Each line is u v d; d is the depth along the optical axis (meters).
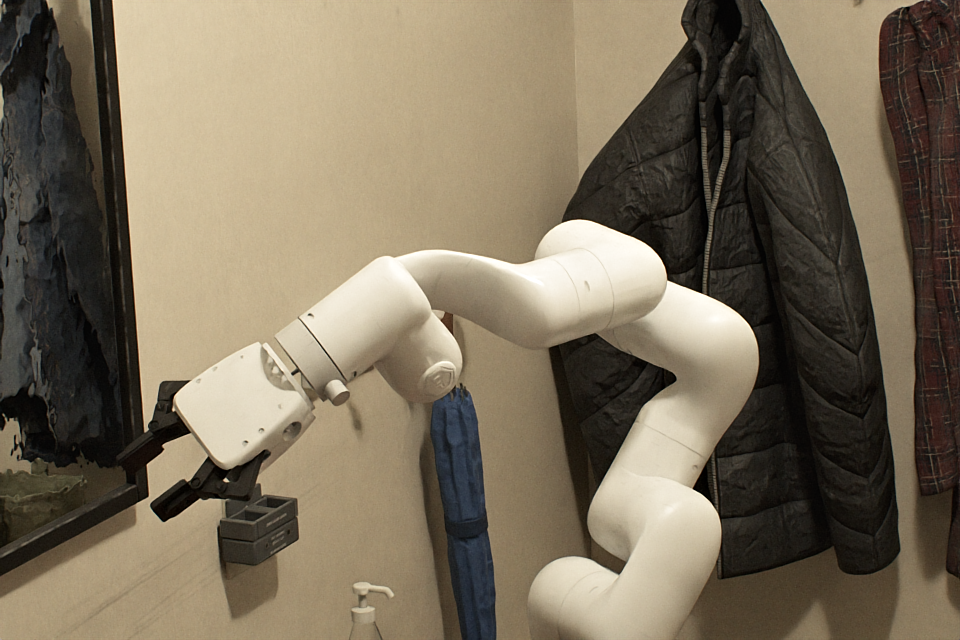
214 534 3.191
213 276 3.145
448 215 3.644
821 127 3.684
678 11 3.860
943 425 3.693
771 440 3.816
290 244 3.290
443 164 3.620
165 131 3.034
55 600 2.921
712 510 2.764
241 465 2.533
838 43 3.764
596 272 2.688
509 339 2.699
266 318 3.255
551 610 2.801
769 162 3.643
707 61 3.681
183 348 3.101
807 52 3.787
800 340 3.653
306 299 3.334
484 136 3.718
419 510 3.638
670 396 2.817
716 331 2.766
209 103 3.109
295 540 3.254
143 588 3.068
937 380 3.683
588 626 2.742
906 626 3.929
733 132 3.714
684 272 3.761
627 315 2.718
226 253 3.166
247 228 3.202
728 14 3.755
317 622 3.421
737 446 3.779
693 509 2.748
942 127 3.617
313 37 3.299
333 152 3.363
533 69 3.834
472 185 3.698
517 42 3.783
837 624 3.979
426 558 3.666
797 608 4.002
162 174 3.036
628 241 2.733
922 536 3.884
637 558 2.733
